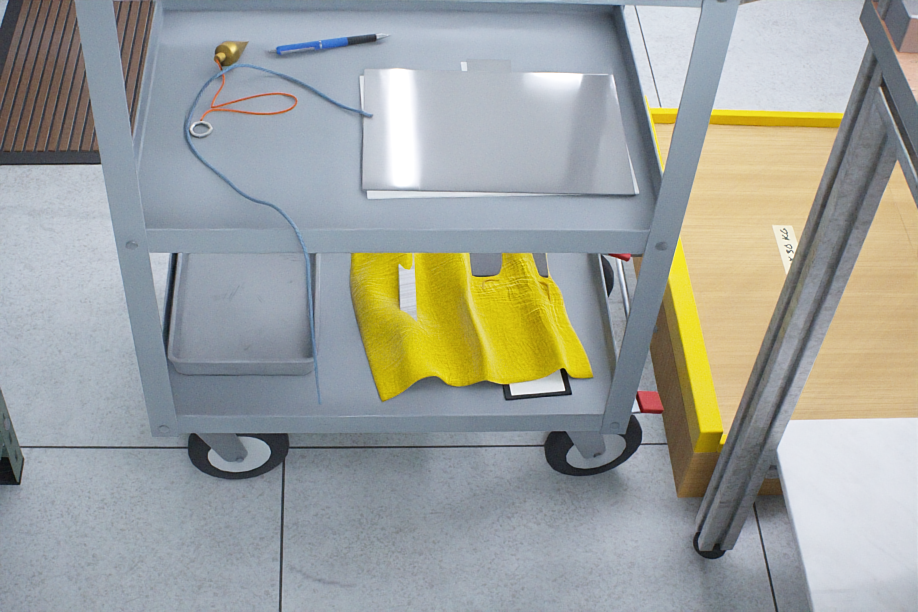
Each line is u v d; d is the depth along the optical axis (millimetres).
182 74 1454
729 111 2004
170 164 1359
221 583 1570
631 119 1443
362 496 1663
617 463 1681
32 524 1606
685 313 1697
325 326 1619
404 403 1549
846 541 1379
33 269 1881
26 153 2032
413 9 1550
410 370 1549
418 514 1650
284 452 1632
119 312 1837
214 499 1647
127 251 1272
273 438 1603
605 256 1956
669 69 2254
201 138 1387
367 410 1540
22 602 1535
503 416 1510
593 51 1518
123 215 1235
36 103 2110
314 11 1540
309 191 1343
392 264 1665
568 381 1579
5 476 1639
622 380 1465
